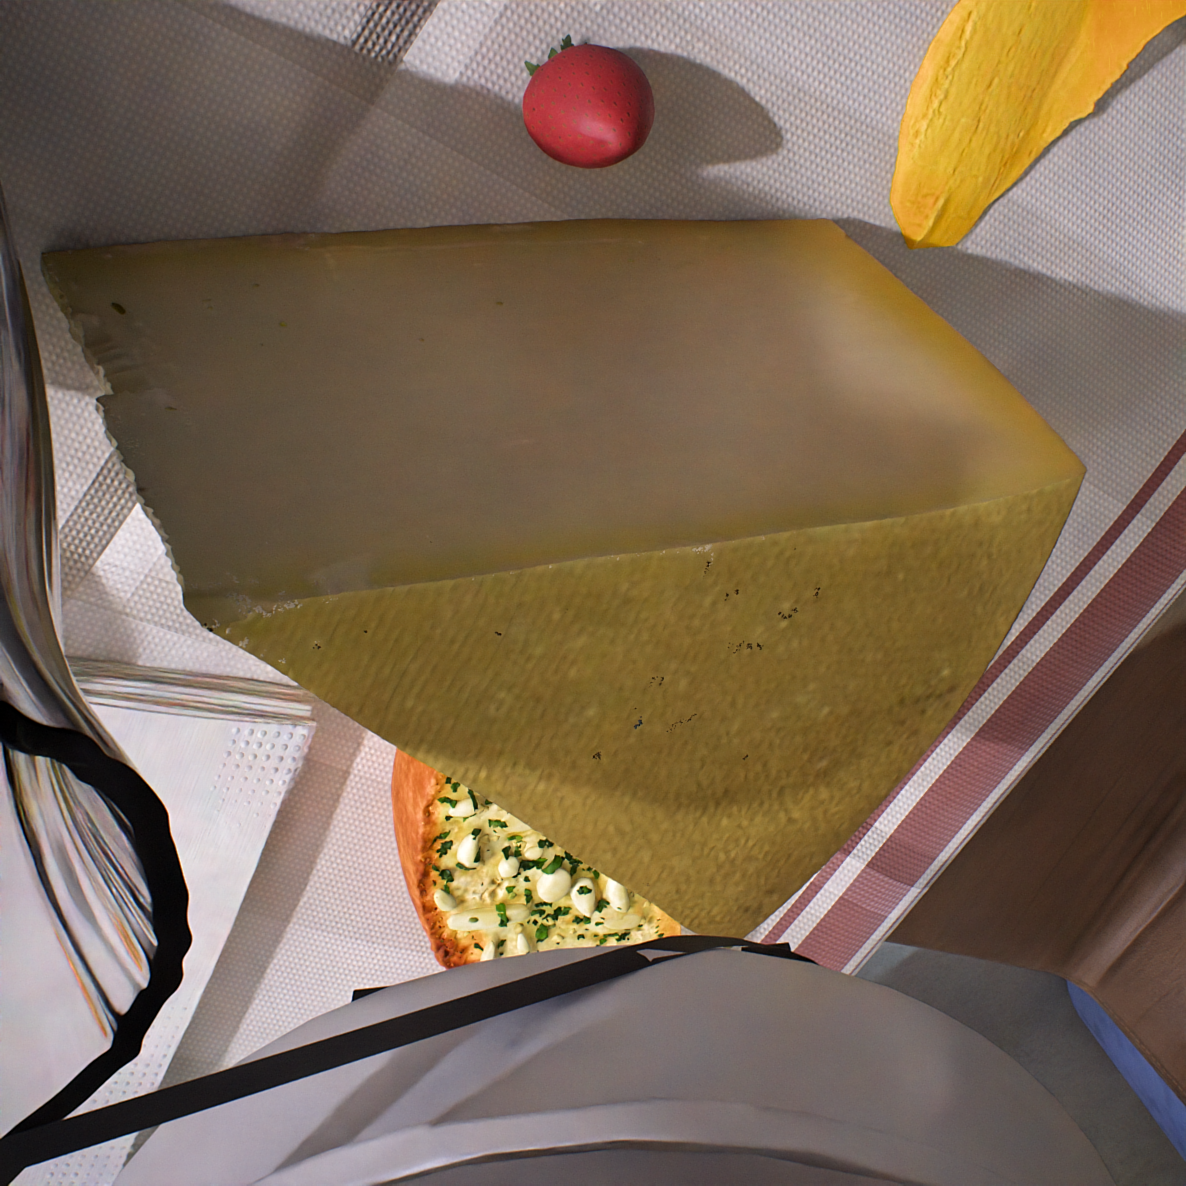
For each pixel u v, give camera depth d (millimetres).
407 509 333
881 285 420
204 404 350
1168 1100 1861
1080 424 512
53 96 372
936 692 384
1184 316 505
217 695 451
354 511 331
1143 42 442
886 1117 125
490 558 325
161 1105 113
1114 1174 2247
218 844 467
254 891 498
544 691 342
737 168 434
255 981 515
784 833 388
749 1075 127
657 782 365
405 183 408
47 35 366
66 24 366
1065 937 1166
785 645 357
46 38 366
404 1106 127
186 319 373
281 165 396
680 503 345
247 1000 518
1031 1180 126
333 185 402
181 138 386
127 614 440
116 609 438
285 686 466
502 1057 130
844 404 379
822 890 572
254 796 463
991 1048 145
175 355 362
